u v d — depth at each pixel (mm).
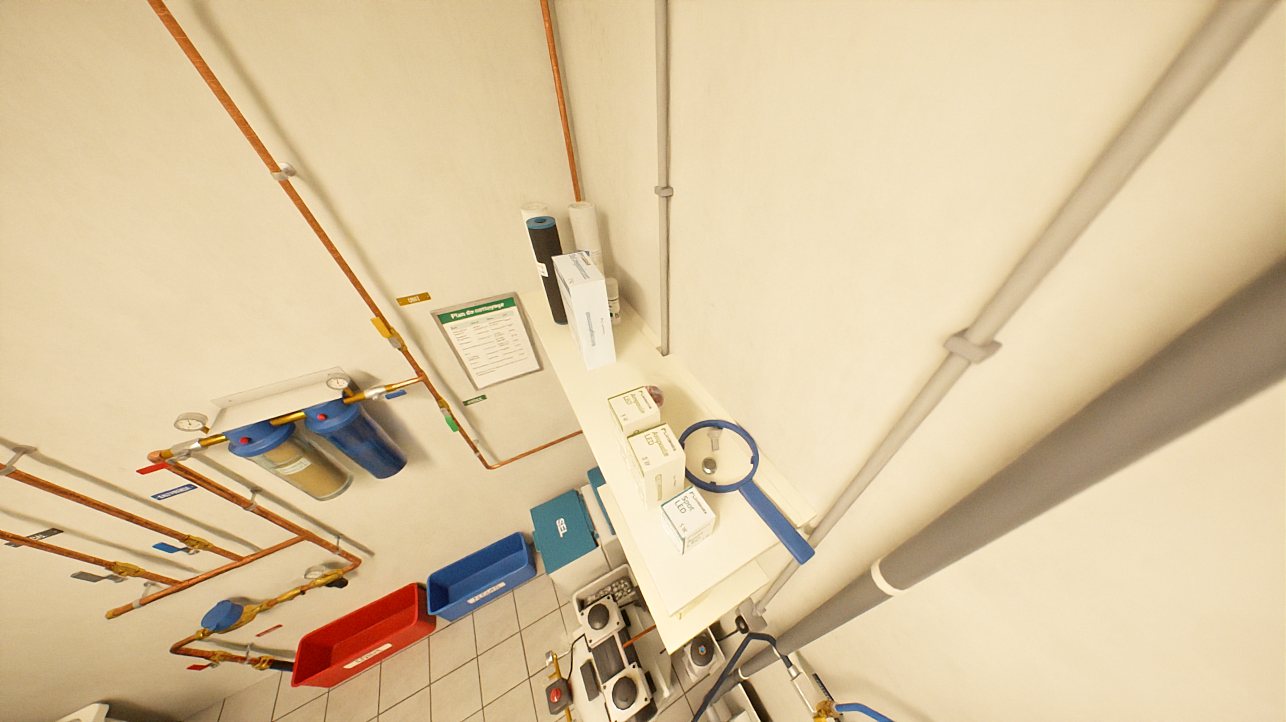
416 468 1230
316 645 1512
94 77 507
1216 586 191
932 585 362
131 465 812
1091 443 177
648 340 809
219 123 584
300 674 1395
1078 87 175
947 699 399
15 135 504
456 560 1690
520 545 1879
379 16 599
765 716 1163
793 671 659
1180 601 205
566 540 1465
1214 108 146
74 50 488
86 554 878
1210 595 194
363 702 1456
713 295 545
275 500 1041
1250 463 168
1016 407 244
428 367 1026
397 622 1662
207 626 1091
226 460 907
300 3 554
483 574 1819
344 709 1440
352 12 583
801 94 305
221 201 637
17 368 637
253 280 723
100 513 840
